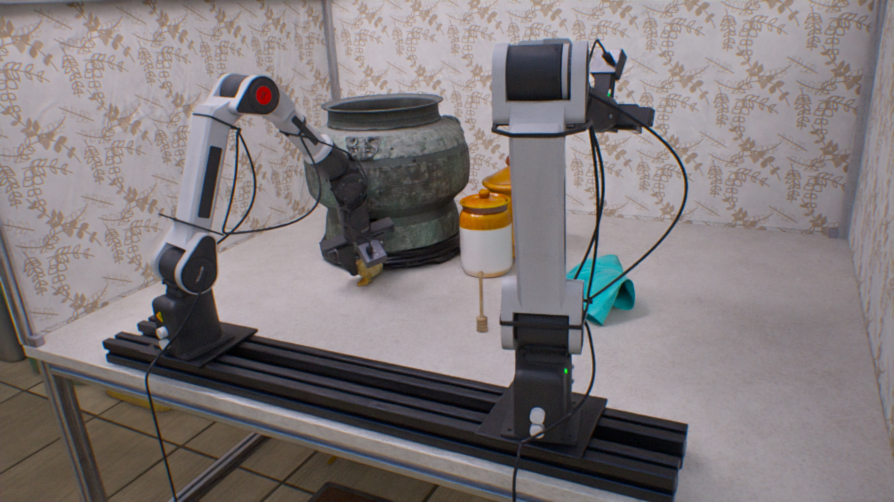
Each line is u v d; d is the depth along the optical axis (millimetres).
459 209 1815
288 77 1728
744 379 954
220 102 990
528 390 750
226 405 975
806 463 778
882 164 1114
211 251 990
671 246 1471
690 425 859
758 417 867
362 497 1789
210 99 1022
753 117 1470
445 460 824
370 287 1337
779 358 1003
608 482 745
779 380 947
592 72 996
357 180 1189
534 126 632
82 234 1252
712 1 1426
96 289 1292
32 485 1908
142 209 1368
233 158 1584
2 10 1077
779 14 1381
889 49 1181
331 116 1384
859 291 1199
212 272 997
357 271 1347
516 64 640
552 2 1571
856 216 1359
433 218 1416
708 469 778
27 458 2033
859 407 876
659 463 736
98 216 1278
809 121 1426
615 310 1185
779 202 1508
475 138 1777
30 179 1151
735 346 1044
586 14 1547
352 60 1856
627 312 1175
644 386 950
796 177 1474
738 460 790
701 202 1582
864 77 1338
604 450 761
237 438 2082
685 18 1460
